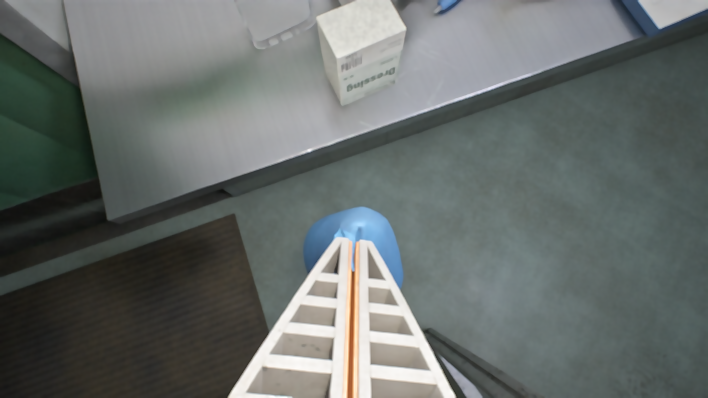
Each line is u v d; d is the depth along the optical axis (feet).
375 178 4.260
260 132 1.228
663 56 4.574
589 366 3.753
